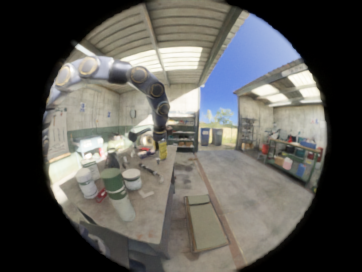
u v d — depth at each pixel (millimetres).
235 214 854
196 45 1288
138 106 3479
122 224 173
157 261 262
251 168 2163
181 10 377
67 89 52
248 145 3809
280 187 1049
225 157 3206
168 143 3735
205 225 699
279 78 1248
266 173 1737
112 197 170
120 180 197
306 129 1584
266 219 564
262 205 843
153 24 608
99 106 2193
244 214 807
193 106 3566
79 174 194
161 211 278
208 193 1396
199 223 735
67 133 1004
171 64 2000
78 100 1229
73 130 1216
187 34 945
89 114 1791
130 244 313
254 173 1868
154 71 2280
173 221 834
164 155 320
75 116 1237
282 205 625
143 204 299
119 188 188
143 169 611
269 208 720
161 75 2573
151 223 214
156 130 267
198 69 2326
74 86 62
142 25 567
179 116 3325
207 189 1509
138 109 3500
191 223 756
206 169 2325
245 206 949
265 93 2730
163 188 429
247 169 2139
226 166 2453
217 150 4162
